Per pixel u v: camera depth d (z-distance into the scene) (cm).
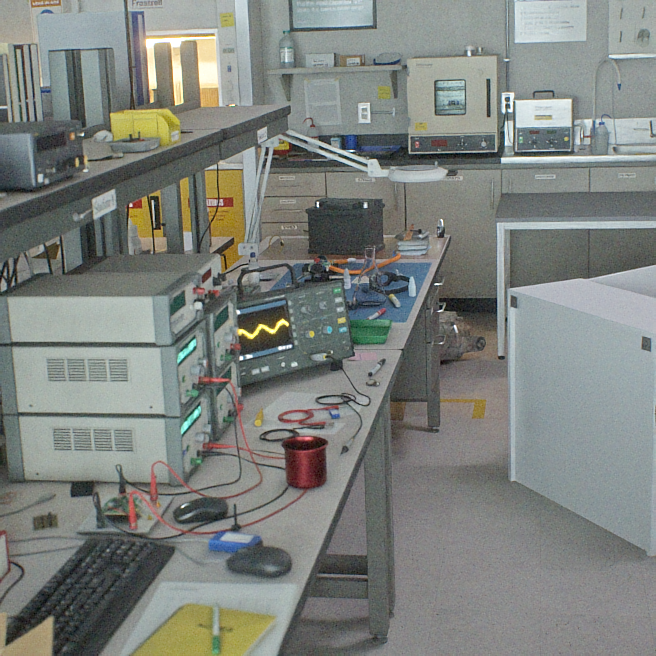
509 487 461.0
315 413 285.7
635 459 401.3
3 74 308.5
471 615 363.7
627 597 371.2
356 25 761.8
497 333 684.5
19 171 212.3
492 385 588.8
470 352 647.9
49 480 249.5
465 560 400.6
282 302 307.1
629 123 748.0
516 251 714.2
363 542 417.4
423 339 473.9
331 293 317.0
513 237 712.7
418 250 476.4
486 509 441.3
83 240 340.8
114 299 236.9
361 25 761.3
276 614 188.8
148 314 236.4
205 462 256.4
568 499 438.0
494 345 659.9
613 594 373.4
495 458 491.7
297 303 310.1
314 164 718.6
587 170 697.4
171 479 242.9
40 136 213.9
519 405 458.2
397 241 479.2
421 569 395.3
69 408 243.8
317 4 762.6
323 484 240.3
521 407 457.2
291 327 308.8
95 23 397.6
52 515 230.6
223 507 226.2
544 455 447.9
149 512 225.0
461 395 575.1
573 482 433.9
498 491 457.6
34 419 245.5
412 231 477.1
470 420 539.1
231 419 274.8
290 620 187.4
